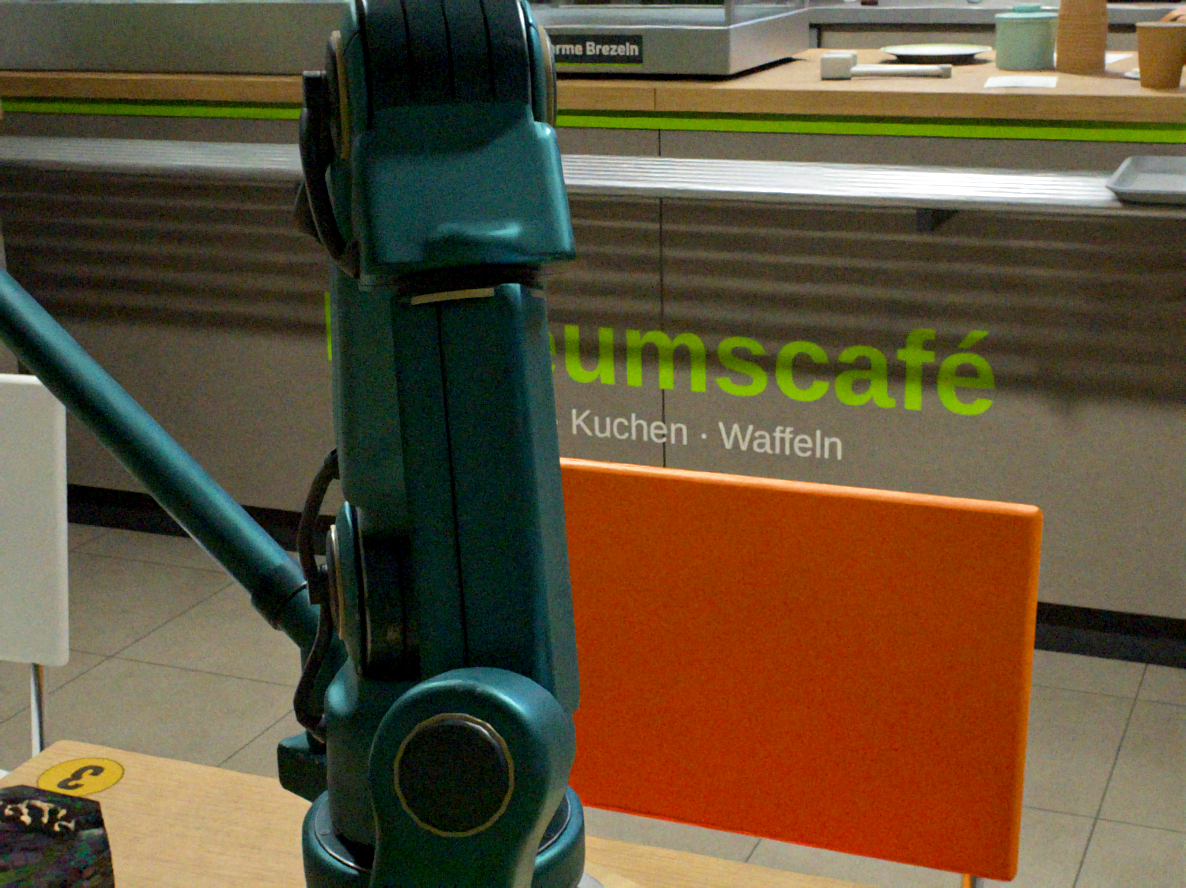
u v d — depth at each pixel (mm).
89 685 2962
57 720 2838
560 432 3195
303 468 3430
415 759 460
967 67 3105
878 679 1257
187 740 2759
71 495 3722
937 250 2848
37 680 1641
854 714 1266
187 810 996
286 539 3540
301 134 534
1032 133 2740
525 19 537
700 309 3030
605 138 3015
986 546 1217
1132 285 2746
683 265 3021
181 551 3561
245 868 934
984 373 2870
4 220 3550
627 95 2959
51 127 3447
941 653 1237
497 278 509
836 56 2952
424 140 522
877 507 1243
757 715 1294
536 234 514
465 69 524
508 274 512
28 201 3515
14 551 1629
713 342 3037
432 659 506
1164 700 2805
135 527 3679
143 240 3434
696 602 1303
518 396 505
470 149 522
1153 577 2852
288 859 942
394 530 675
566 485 1332
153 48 3381
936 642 1238
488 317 507
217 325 3420
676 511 1301
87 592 3362
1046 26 3032
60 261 3524
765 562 1279
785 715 1286
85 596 3343
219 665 3026
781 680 1284
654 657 1320
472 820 457
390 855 465
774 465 3053
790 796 1291
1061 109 2699
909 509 1235
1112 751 2646
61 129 3440
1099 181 2593
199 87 3272
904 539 1239
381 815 465
